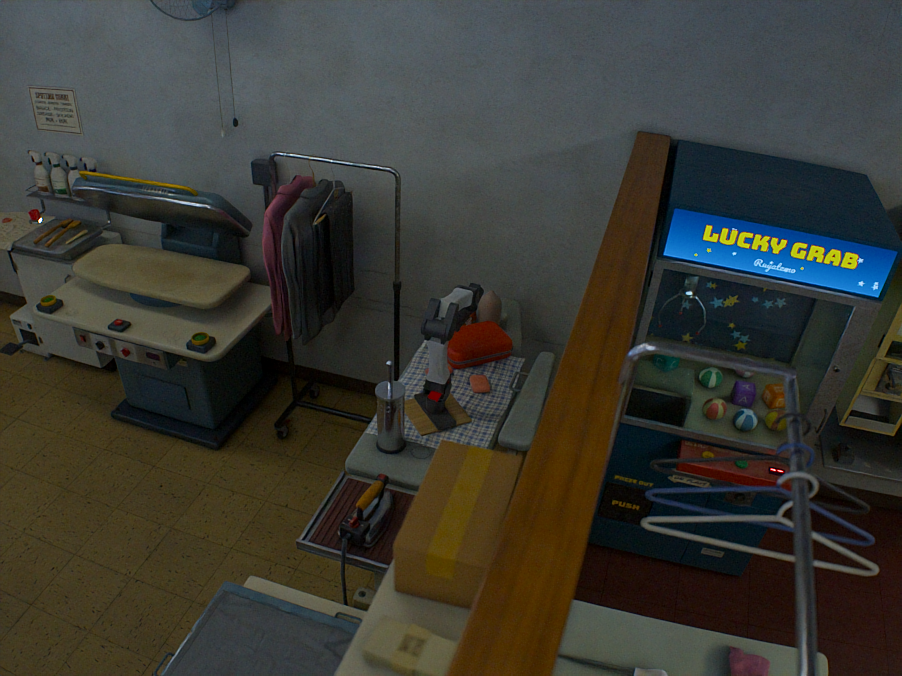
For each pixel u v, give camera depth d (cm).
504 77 267.9
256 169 317.3
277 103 302.5
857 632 268.8
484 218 305.9
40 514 301.2
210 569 285.7
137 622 260.6
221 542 298.1
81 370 390.8
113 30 303.7
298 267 286.2
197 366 324.5
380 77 282.3
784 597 285.1
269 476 333.1
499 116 277.6
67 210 378.1
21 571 273.8
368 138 299.9
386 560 195.9
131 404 359.0
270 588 185.5
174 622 262.5
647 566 298.8
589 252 300.3
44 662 239.8
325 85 291.2
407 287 339.0
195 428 350.6
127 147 340.2
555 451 117.1
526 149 282.3
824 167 245.5
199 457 340.4
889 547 307.8
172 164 338.1
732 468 244.9
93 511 306.0
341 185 301.6
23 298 435.7
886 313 253.4
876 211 214.1
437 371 233.3
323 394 386.2
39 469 324.4
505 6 252.0
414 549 107.1
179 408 347.5
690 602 283.2
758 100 244.4
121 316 309.0
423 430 237.9
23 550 283.2
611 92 259.2
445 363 234.3
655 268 219.8
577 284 310.9
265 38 286.2
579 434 120.9
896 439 287.3
